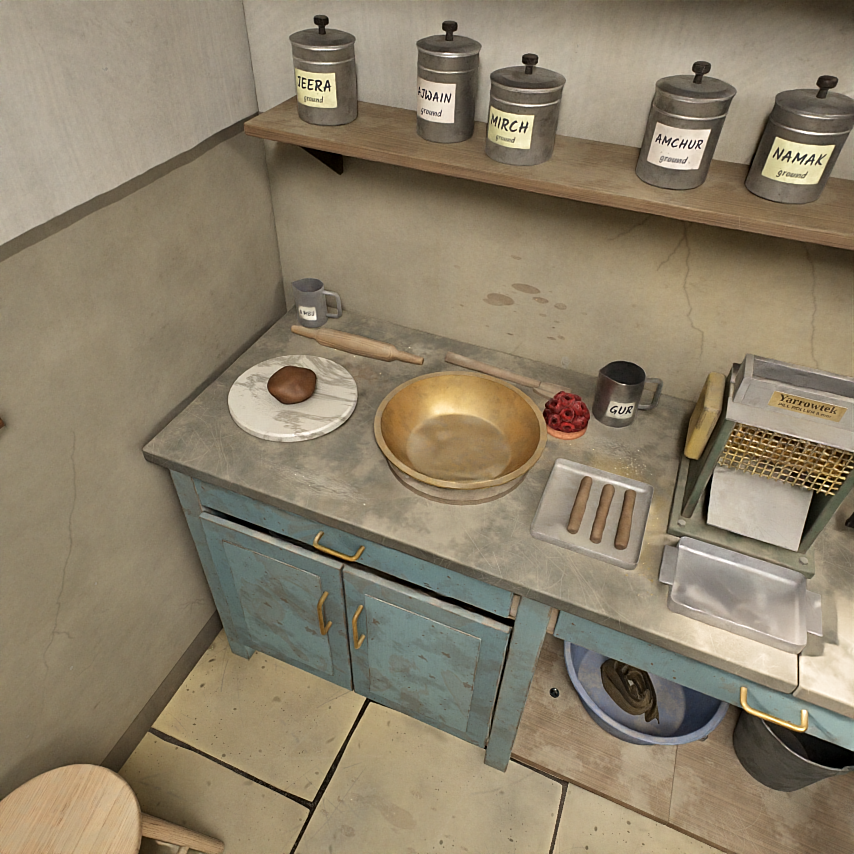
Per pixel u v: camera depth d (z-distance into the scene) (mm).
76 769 1258
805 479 1048
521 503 1238
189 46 1212
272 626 1632
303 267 1669
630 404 1356
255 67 1381
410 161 1136
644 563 1146
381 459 1311
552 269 1405
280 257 1677
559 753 1614
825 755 1569
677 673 1138
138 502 1437
